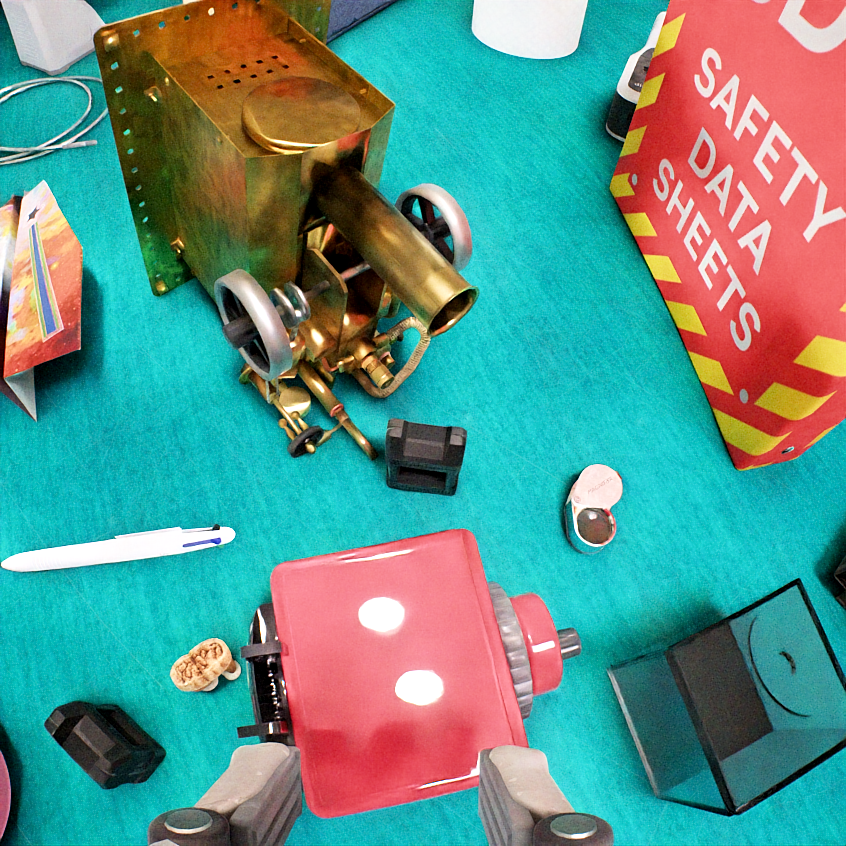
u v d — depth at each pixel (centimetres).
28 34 50.3
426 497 32.7
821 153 23.0
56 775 24.0
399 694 16.2
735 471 34.4
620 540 32.0
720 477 34.2
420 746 15.5
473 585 18.0
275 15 25.9
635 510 32.9
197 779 24.8
